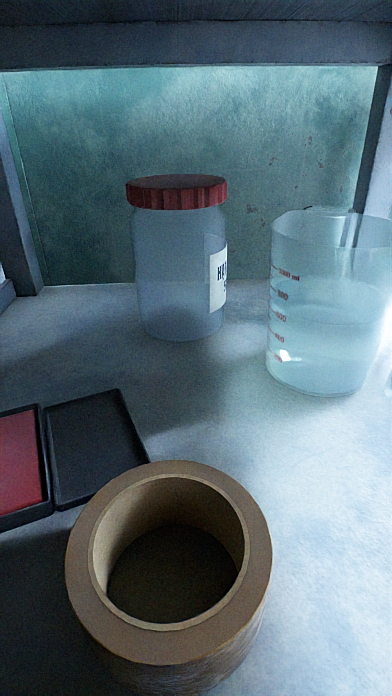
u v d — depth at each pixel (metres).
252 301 0.529
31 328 0.473
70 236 0.607
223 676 0.169
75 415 0.329
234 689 0.170
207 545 0.231
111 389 0.351
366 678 0.172
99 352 0.422
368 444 0.298
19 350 0.429
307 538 0.233
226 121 0.530
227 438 0.307
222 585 0.210
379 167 0.484
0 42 0.400
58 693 0.170
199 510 0.230
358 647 0.183
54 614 0.198
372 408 0.335
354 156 0.562
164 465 0.225
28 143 0.532
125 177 0.563
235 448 0.298
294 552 0.226
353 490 0.262
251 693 0.169
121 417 0.326
